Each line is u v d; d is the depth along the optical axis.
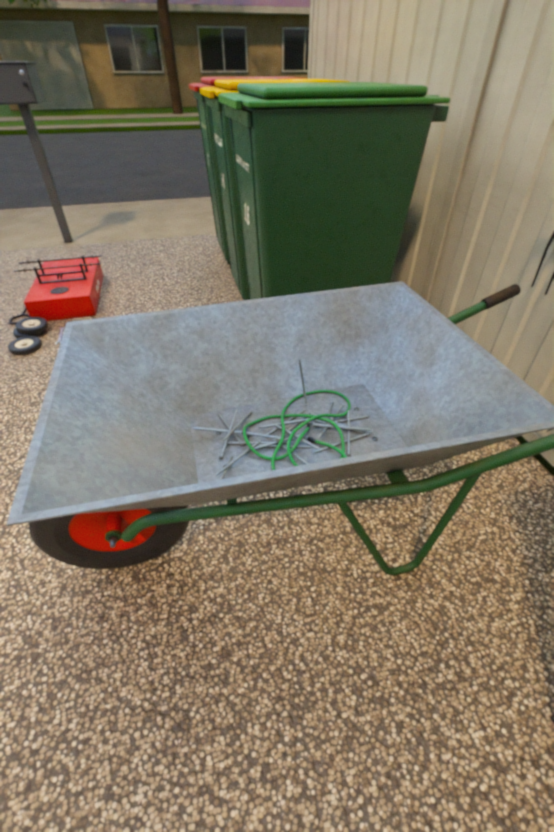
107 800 0.780
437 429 0.930
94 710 0.890
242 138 1.462
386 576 1.122
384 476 1.397
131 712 0.887
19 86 2.539
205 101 2.241
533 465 1.434
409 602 1.068
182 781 0.801
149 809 0.771
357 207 1.492
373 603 1.066
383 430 1.035
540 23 1.184
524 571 1.133
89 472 0.707
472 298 1.655
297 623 1.028
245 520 1.262
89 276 2.426
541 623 1.027
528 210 1.331
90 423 0.793
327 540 1.208
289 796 0.784
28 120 2.744
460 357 0.927
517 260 1.407
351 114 1.286
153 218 3.802
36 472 0.632
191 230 3.519
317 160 1.352
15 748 0.840
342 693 0.913
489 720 0.874
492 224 1.489
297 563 1.152
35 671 0.948
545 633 1.009
